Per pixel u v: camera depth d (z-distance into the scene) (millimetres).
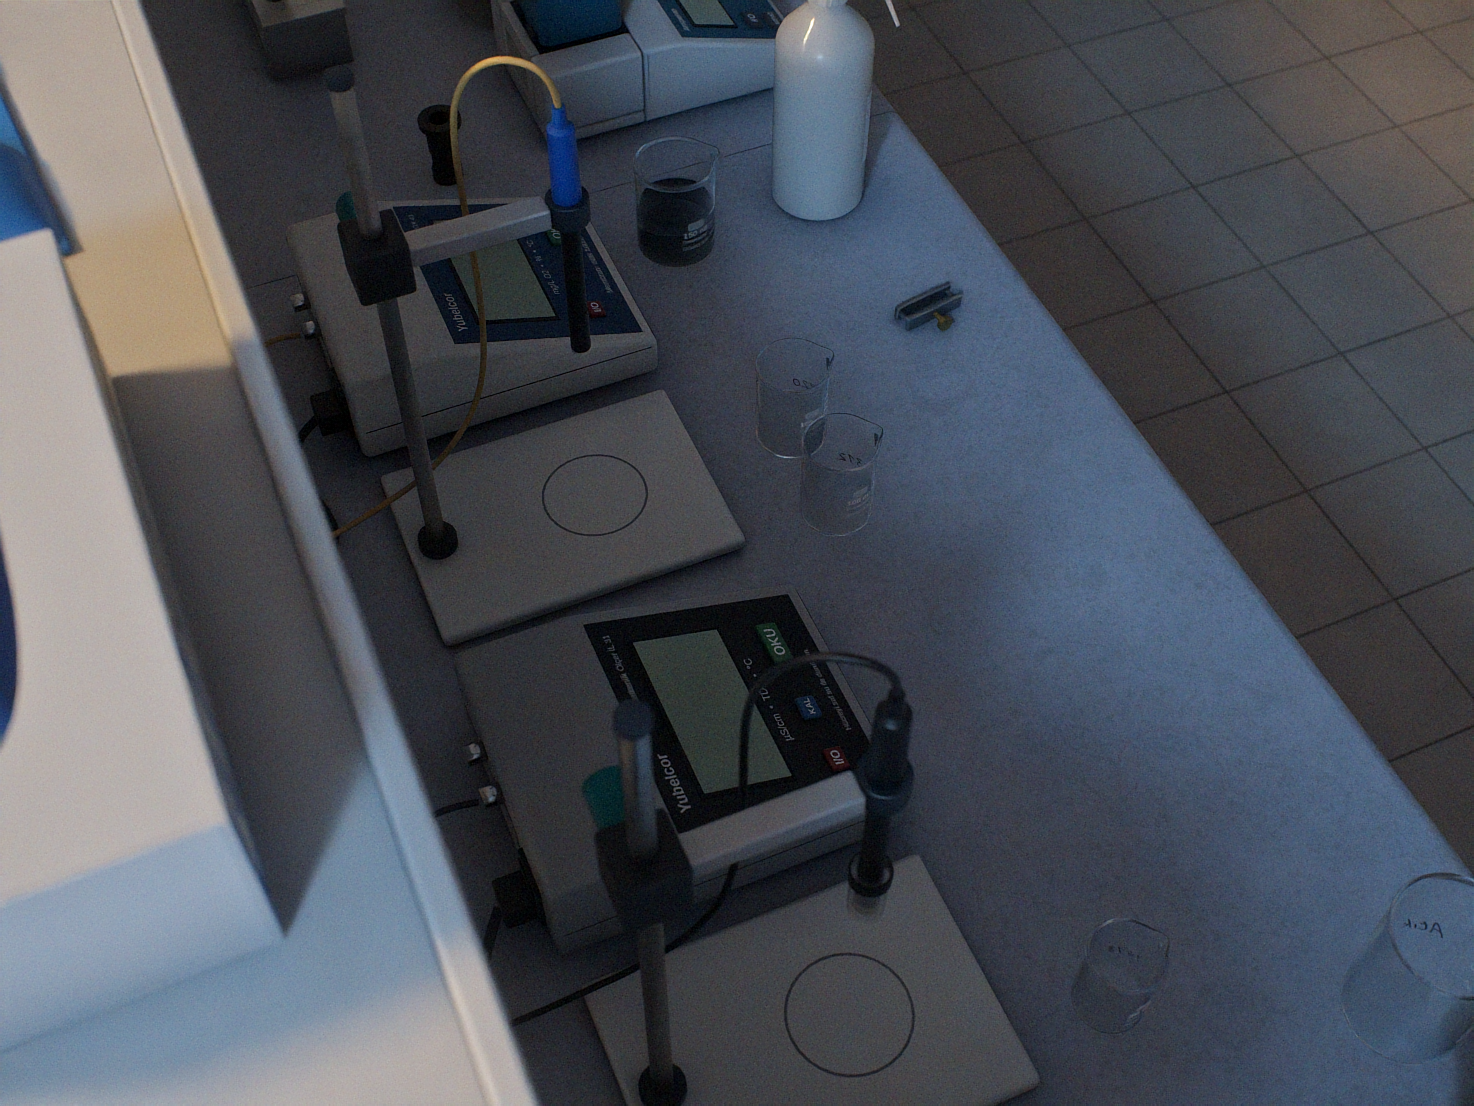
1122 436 1212
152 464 588
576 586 1111
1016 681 1085
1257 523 2304
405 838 488
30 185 664
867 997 941
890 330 1274
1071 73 2896
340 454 1197
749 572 1136
